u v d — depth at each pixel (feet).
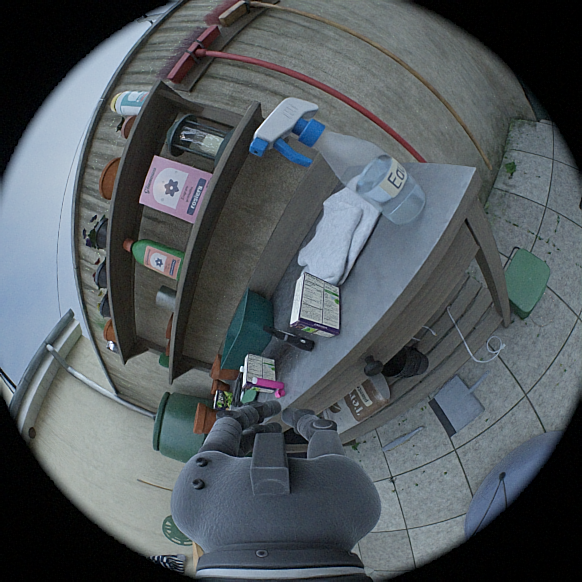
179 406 2.873
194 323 2.725
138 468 2.489
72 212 1.314
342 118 1.491
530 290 0.927
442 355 1.862
